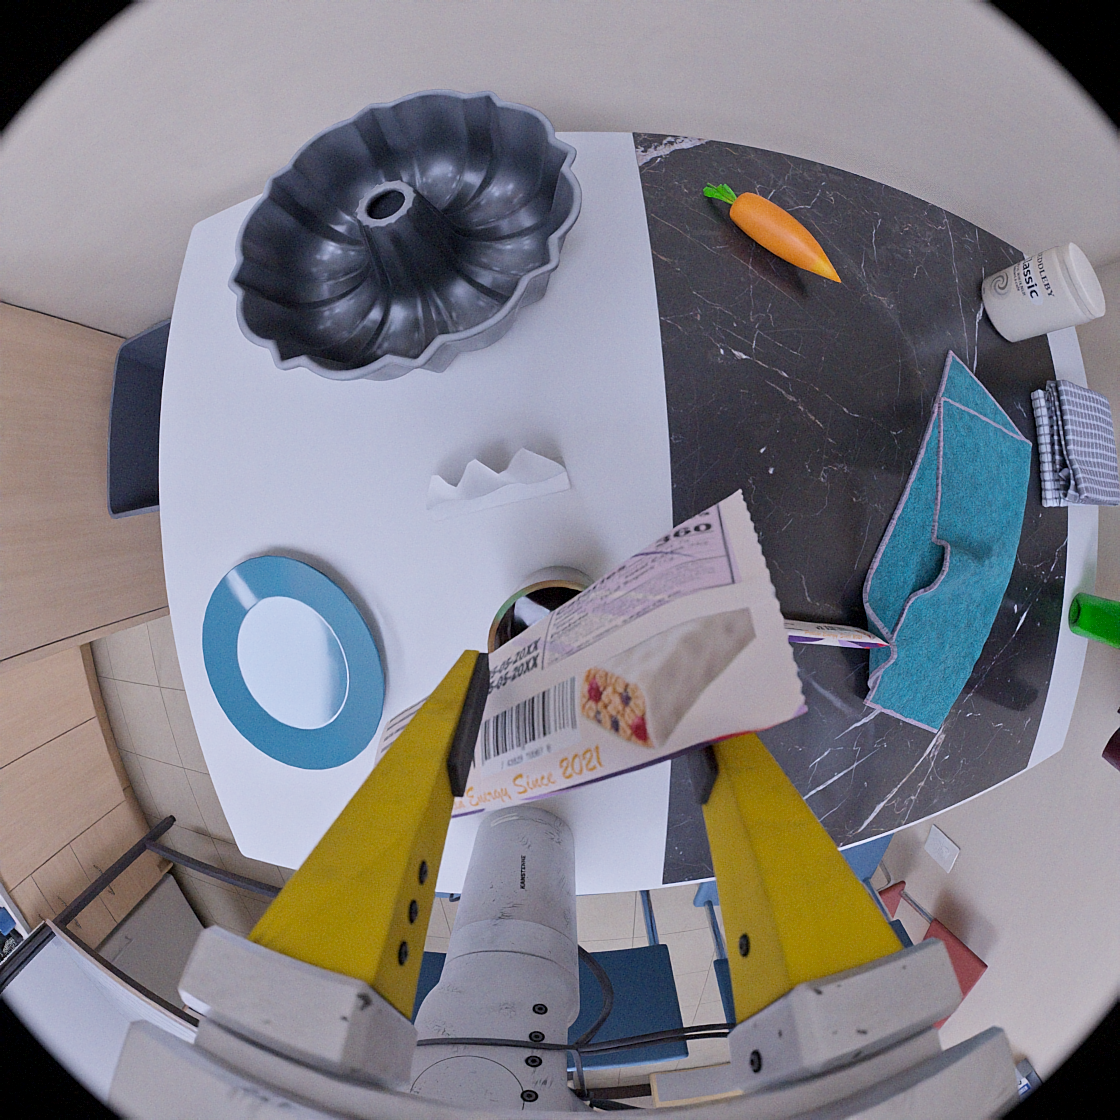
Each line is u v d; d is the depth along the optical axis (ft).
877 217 1.057
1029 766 1.326
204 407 1.155
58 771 2.640
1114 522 1.178
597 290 1.126
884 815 1.309
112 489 1.757
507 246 1.081
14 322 0.865
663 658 0.231
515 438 1.175
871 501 1.177
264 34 0.409
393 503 1.194
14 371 0.973
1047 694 1.267
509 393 1.161
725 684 0.204
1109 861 0.759
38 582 1.316
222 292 1.107
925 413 1.142
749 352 1.132
